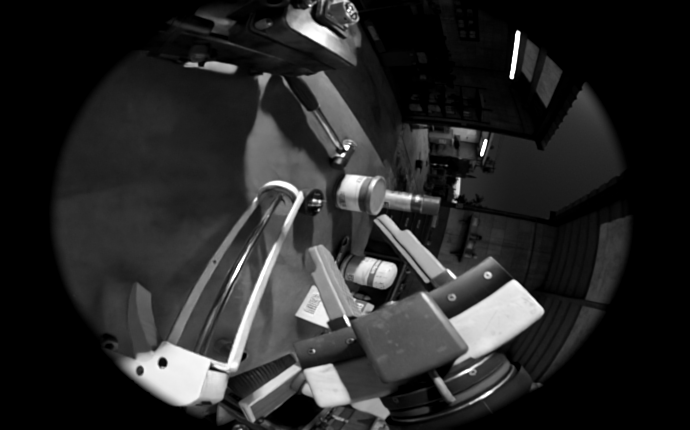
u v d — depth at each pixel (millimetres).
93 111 71
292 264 384
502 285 73
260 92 226
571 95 1332
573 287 1227
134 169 127
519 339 1685
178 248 185
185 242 193
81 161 78
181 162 171
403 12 2411
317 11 87
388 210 2746
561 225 1967
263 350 334
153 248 157
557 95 1542
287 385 451
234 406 366
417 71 4206
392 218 2692
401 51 2220
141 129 120
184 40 70
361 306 407
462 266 2555
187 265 197
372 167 625
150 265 153
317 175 394
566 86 1297
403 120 3926
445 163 10706
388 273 521
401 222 2633
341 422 1208
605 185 1062
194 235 203
